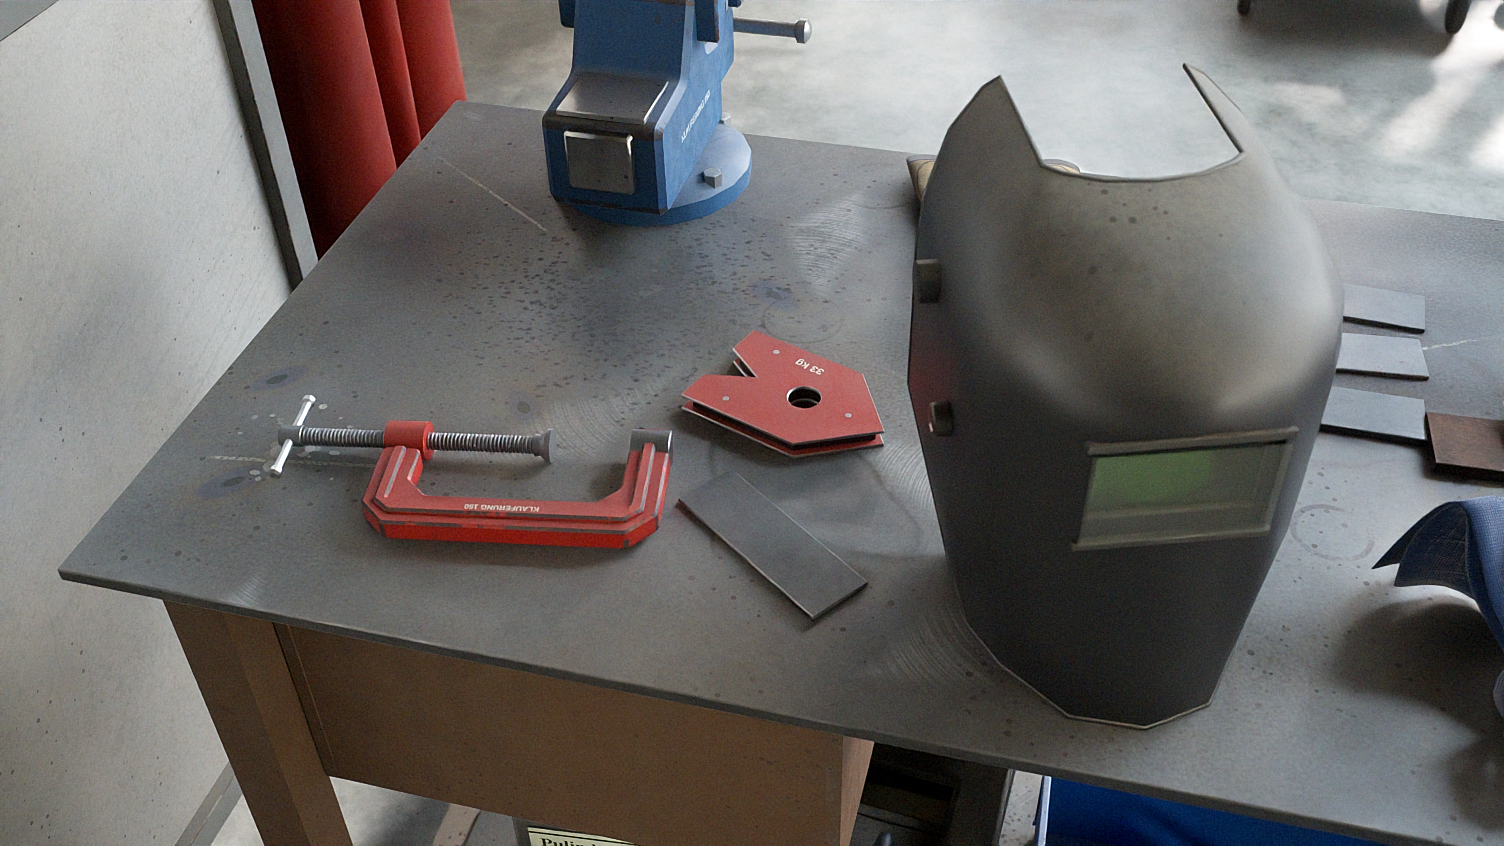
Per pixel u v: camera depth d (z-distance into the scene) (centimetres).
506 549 104.2
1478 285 126.1
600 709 112.6
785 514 105.8
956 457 87.8
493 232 135.3
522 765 120.4
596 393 117.3
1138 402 77.5
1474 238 131.5
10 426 132.8
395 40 190.1
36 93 129.6
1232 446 80.5
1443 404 114.3
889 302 125.8
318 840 129.9
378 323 125.0
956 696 93.5
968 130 89.9
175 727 166.1
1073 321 78.8
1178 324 77.7
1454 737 90.3
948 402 87.5
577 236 134.5
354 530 106.0
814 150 145.4
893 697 93.5
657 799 118.5
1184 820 160.6
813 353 120.7
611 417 115.0
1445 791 87.4
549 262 131.4
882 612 99.0
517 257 132.1
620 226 135.6
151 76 144.6
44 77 130.2
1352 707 92.2
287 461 111.8
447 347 122.2
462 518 103.5
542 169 143.6
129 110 142.1
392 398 117.3
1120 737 90.8
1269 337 78.2
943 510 93.0
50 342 136.2
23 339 132.7
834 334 122.6
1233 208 80.9
